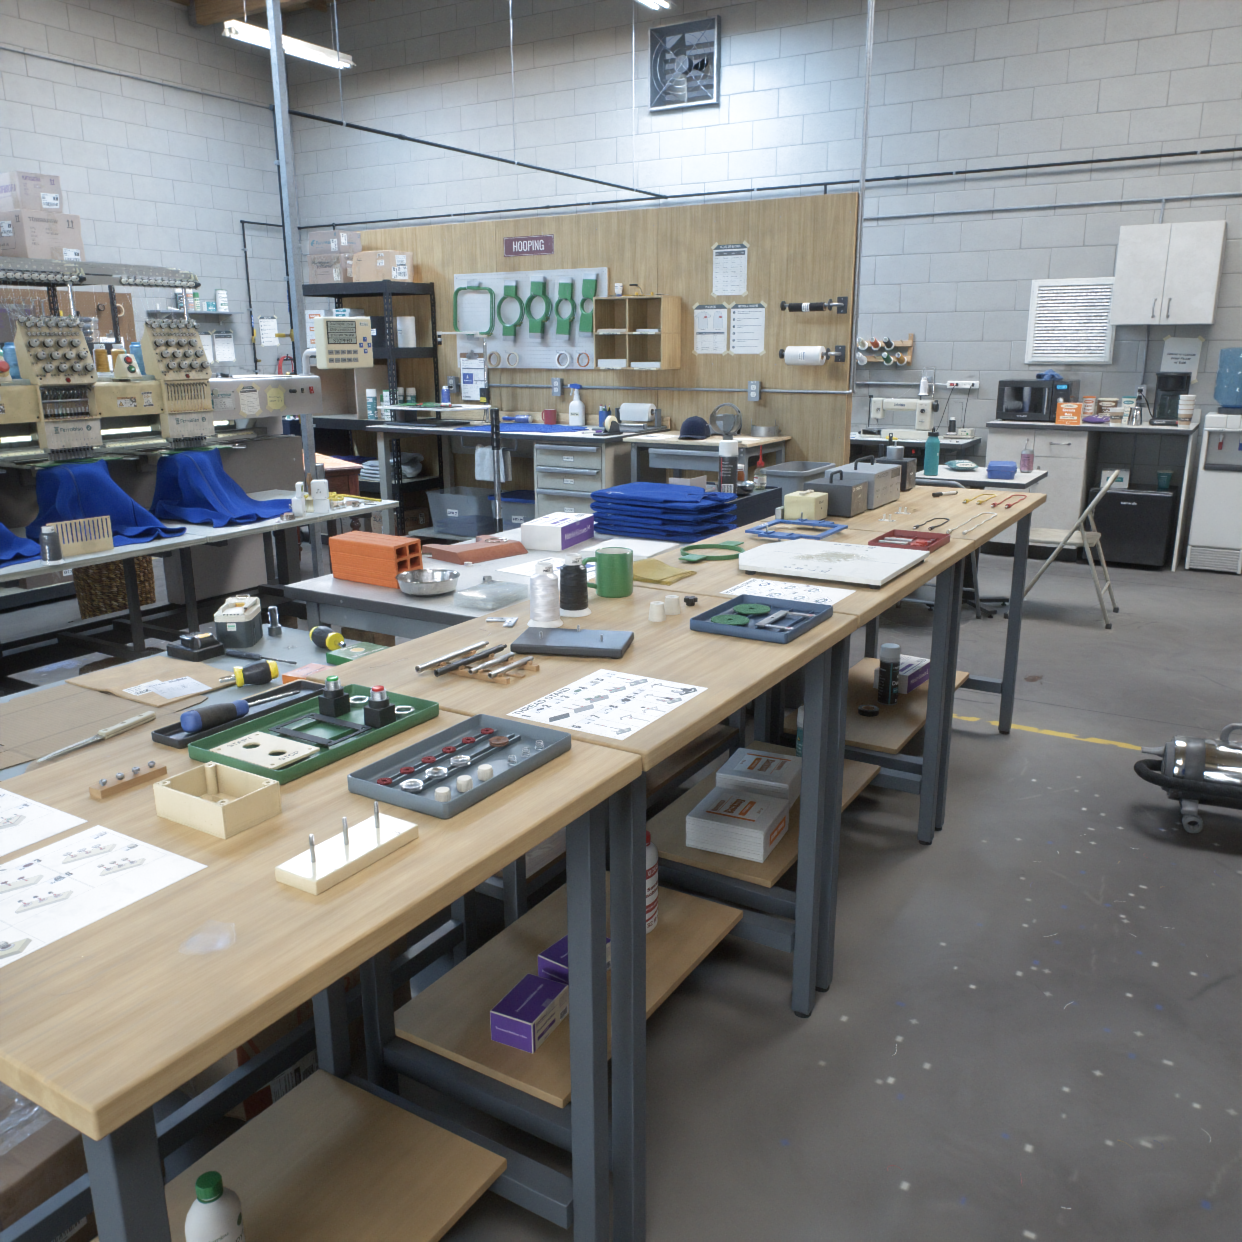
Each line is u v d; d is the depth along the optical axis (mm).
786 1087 2086
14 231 5726
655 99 8296
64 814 1225
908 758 3198
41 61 8296
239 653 2245
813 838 2183
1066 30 6806
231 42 9707
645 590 2317
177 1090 2085
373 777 1315
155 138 9194
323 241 7202
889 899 2786
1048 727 4017
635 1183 1644
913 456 7518
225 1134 1969
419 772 1329
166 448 4566
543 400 6972
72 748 1723
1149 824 3209
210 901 1033
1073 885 2853
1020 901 2773
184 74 9348
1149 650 5005
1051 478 6891
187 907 1022
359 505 4524
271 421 5195
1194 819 3136
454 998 2008
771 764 2891
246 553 5115
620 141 8600
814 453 6076
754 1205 1801
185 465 4131
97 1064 800
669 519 3170
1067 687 4478
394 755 1345
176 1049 817
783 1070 2134
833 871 2309
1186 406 6411
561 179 8961
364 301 7588
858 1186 1841
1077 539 5450
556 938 2209
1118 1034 2240
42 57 8282
